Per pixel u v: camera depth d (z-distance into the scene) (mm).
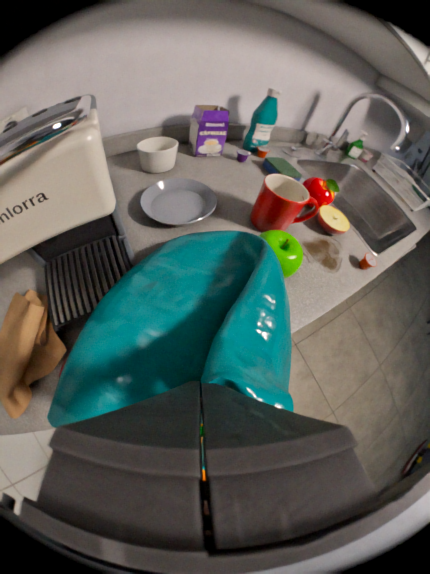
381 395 1131
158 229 330
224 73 298
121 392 149
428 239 2422
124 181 373
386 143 778
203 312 203
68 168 86
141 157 353
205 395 67
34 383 189
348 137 682
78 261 239
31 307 186
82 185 104
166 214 341
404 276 1743
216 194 391
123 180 374
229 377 98
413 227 553
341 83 353
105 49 118
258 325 170
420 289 1737
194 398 61
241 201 393
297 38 168
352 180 714
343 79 330
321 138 631
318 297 327
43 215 103
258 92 386
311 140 631
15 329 183
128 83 245
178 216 343
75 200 111
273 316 182
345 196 789
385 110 487
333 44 164
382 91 359
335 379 1151
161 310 189
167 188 365
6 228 87
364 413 1056
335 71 296
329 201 386
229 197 393
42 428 161
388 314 1464
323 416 1029
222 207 376
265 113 376
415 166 1129
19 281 244
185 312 196
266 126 419
